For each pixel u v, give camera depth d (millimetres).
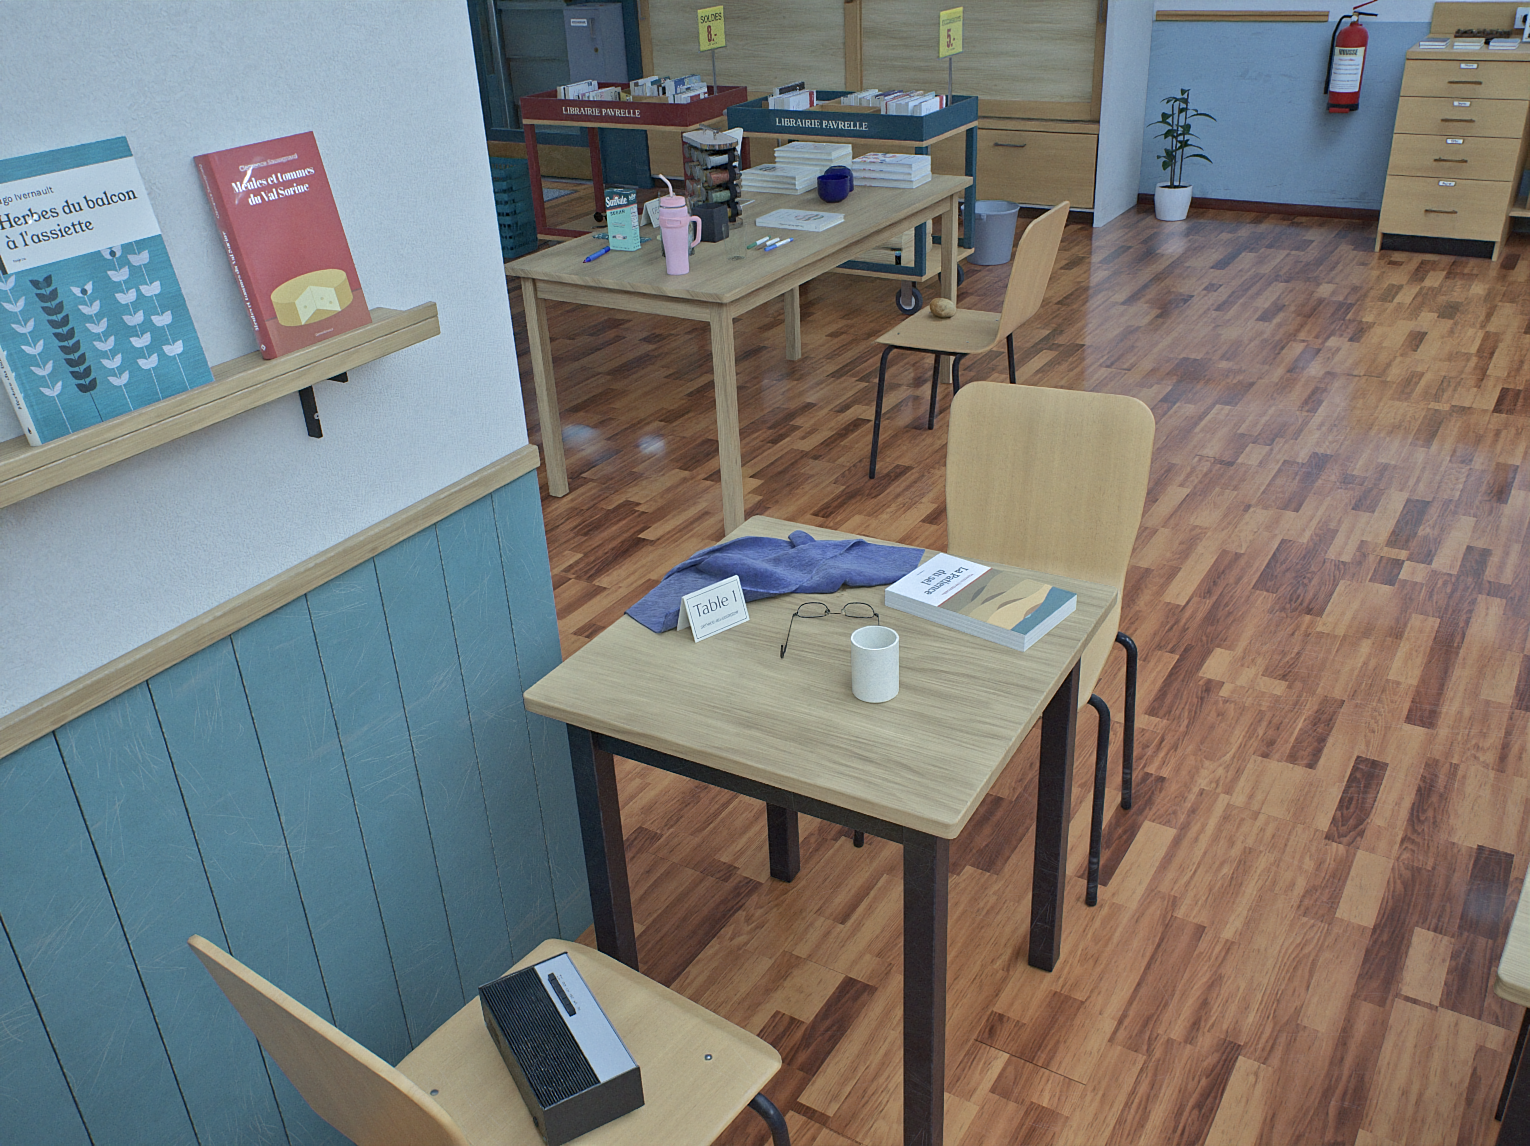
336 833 1906
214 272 1564
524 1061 1554
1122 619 3439
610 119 6232
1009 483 2659
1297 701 3072
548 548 3969
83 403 1391
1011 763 2913
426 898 2102
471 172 1875
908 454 4471
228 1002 1801
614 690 1864
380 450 1841
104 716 1550
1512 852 2582
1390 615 3392
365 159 1715
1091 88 6889
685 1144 1538
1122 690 3147
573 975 1675
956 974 2368
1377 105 6687
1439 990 2282
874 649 1763
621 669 1912
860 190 4634
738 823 2775
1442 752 2875
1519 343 5150
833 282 6381
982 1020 2271
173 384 1472
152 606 1588
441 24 1774
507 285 6616
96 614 1528
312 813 1858
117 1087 1676
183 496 1592
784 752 1713
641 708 1820
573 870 2433
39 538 1451
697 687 1860
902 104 5454
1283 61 6827
